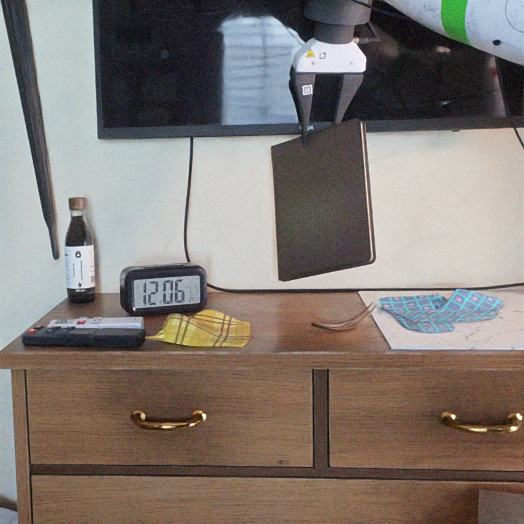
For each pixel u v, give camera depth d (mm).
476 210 1525
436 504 1159
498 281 1539
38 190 1551
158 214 1580
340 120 1392
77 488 1204
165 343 1185
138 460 1190
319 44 1315
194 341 1169
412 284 1554
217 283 1587
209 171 1560
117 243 1594
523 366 1097
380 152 1527
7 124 1582
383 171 1531
